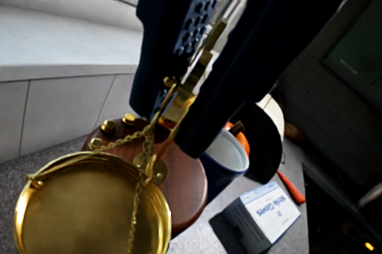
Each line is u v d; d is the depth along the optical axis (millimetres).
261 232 392
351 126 1470
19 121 251
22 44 226
